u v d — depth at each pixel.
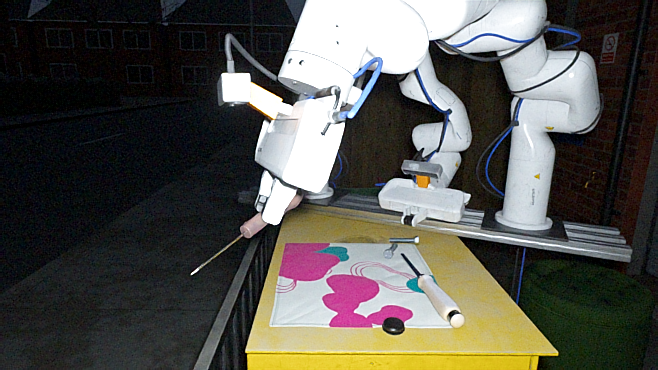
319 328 0.620
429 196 0.967
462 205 0.927
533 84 0.825
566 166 3.526
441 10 0.557
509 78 0.851
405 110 3.566
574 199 3.408
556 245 0.926
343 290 0.733
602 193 3.075
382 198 1.006
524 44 0.693
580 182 3.332
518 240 0.952
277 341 0.587
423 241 0.970
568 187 3.493
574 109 0.826
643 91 2.692
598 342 1.572
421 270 0.816
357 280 0.770
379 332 0.613
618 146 2.801
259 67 0.465
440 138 0.934
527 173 0.940
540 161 0.926
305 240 0.962
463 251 0.916
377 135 3.611
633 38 2.664
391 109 3.560
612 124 2.975
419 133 1.036
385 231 1.030
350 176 3.705
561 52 0.804
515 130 0.947
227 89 0.367
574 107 0.820
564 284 1.726
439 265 0.843
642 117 2.696
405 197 0.985
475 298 0.716
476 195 3.757
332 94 0.351
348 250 0.906
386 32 0.431
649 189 2.809
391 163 3.677
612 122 2.975
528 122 0.923
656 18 2.595
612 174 2.850
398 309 0.675
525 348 0.582
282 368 0.588
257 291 1.267
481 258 3.184
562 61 0.787
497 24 0.691
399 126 3.593
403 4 0.442
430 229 1.029
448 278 0.787
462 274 0.805
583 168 3.296
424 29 0.461
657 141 2.731
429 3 0.558
